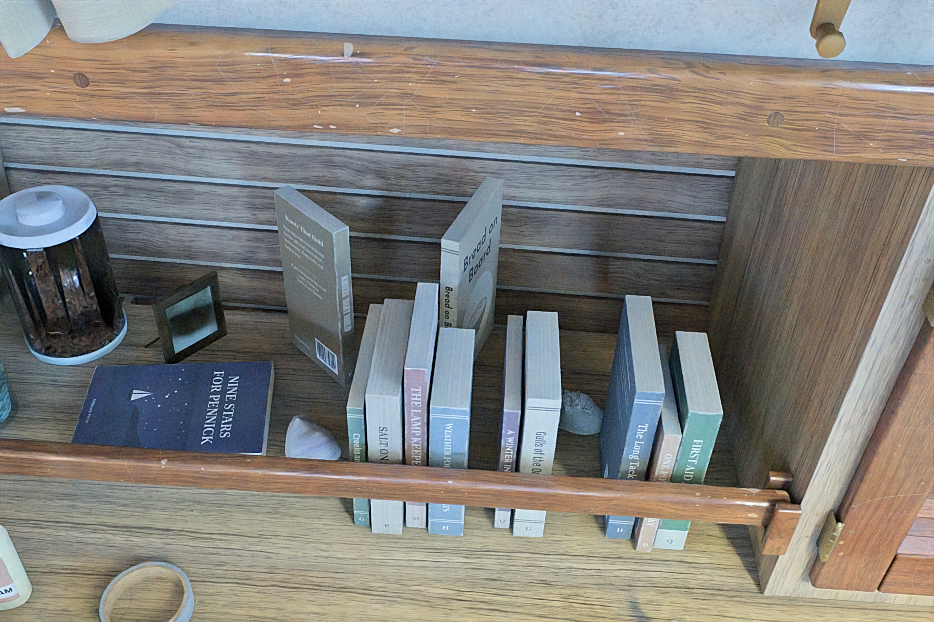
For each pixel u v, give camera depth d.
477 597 0.902
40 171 1.200
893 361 0.711
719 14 0.514
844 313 0.748
